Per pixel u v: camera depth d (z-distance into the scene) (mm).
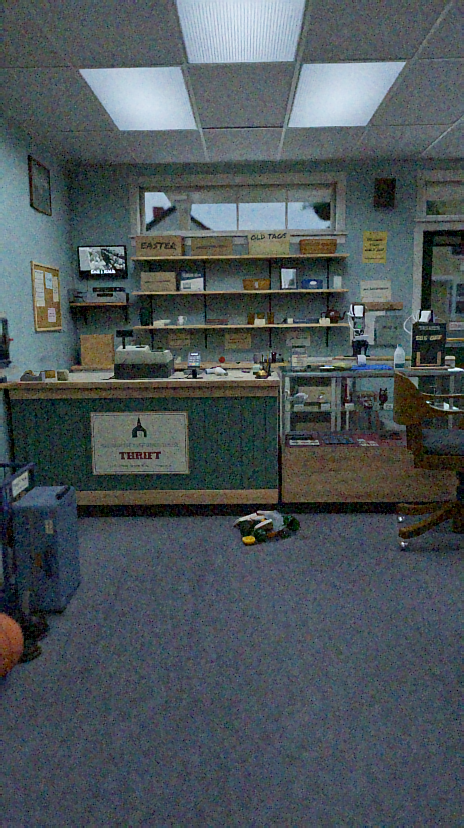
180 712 2172
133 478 4228
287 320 5672
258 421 4150
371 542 3754
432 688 2291
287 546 3708
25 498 2918
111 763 1929
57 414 4169
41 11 2817
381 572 3319
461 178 5697
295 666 2446
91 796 1798
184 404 4142
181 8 2800
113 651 2573
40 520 2811
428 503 4288
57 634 2717
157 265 5871
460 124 4591
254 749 1982
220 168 5725
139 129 4609
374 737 2031
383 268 5837
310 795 1790
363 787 1818
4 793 1813
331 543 3747
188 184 5781
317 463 4218
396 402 3632
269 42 3164
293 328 5939
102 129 4614
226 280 5881
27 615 2703
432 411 3367
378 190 5564
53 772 1894
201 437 4175
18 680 2377
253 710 2178
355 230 5788
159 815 1726
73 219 5820
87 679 2377
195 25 2966
